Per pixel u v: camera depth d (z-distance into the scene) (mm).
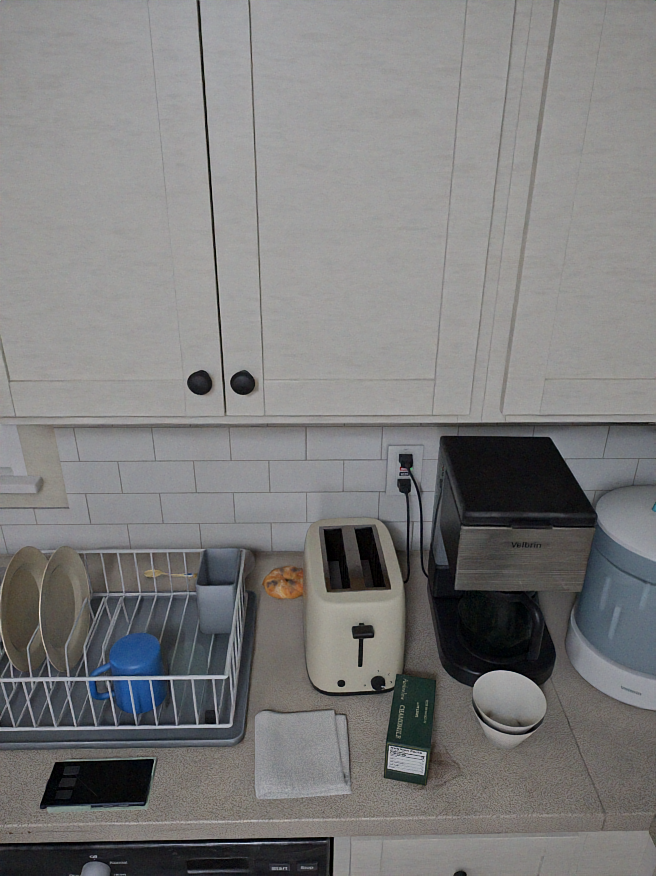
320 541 1213
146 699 1069
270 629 1283
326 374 980
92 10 772
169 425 1351
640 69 813
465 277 913
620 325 957
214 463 1392
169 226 874
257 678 1177
